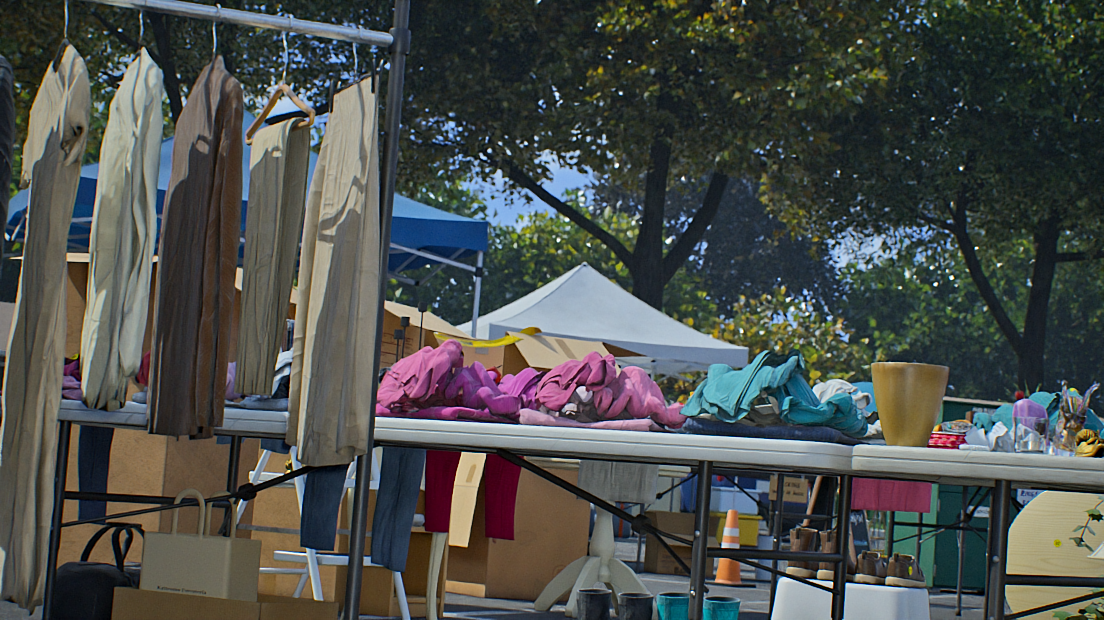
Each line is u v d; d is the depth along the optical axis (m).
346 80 46.091
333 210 3.692
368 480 3.631
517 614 8.693
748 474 15.042
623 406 4.720
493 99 46.131
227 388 5.401
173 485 7.553
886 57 47.287
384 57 45.762
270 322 3.488
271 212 3.533
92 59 48.533
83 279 7.705
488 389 4.951
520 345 9.833
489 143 45.278
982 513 15.763
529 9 42.700
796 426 4.855
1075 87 46.374
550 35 44.660
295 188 3.546
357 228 3.548
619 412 4.722
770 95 41.577
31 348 3.443
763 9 42.110
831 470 4.762
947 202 45.755
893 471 4.243
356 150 3.607
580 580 8.817
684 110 49.558
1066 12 48.388
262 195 3.589
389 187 3.666
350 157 3.644
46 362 3.297
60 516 5.561
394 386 4.985
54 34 40.968
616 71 42.212
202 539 5.597
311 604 5.562
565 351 9.959
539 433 4.702
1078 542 5.125
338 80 45.993
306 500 6.026
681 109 48.046
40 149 3.513
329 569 8.536
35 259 3.440
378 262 3.479
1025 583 4.258
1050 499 9.073
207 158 3.425
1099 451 4.059
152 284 7.597
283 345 7.004
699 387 4.604
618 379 4.815
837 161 47.070
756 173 46.160
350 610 3.609
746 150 43.930
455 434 4.824
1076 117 47.058
